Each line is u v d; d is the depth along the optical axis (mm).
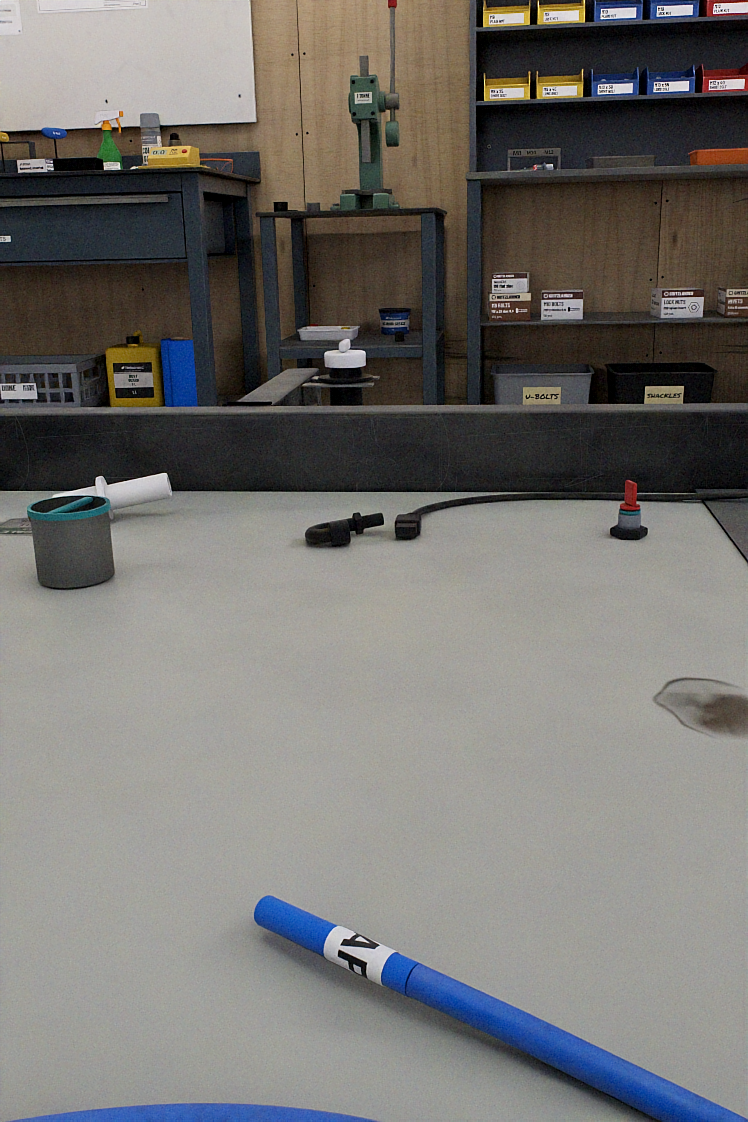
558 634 716
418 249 3691
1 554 932
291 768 544
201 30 3529
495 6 3433
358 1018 369
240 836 483
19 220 3121
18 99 3659
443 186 3622
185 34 3539
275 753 560
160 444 1154
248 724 594
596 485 1114
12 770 549
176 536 975
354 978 389
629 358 3719
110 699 631
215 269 3789
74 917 428
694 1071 342
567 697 619
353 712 606
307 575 854
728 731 571
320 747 566
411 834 481
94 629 746
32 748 572
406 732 580
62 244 3127
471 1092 336
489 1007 353
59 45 3593
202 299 3126
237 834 485
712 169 3119
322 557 901
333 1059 351
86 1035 364
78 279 3854
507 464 1118
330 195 3671
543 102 3328
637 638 705
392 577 844
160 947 409
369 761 549
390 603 784
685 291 3321
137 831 489
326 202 3680
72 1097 338
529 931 413
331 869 456
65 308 3890
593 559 877
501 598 789
